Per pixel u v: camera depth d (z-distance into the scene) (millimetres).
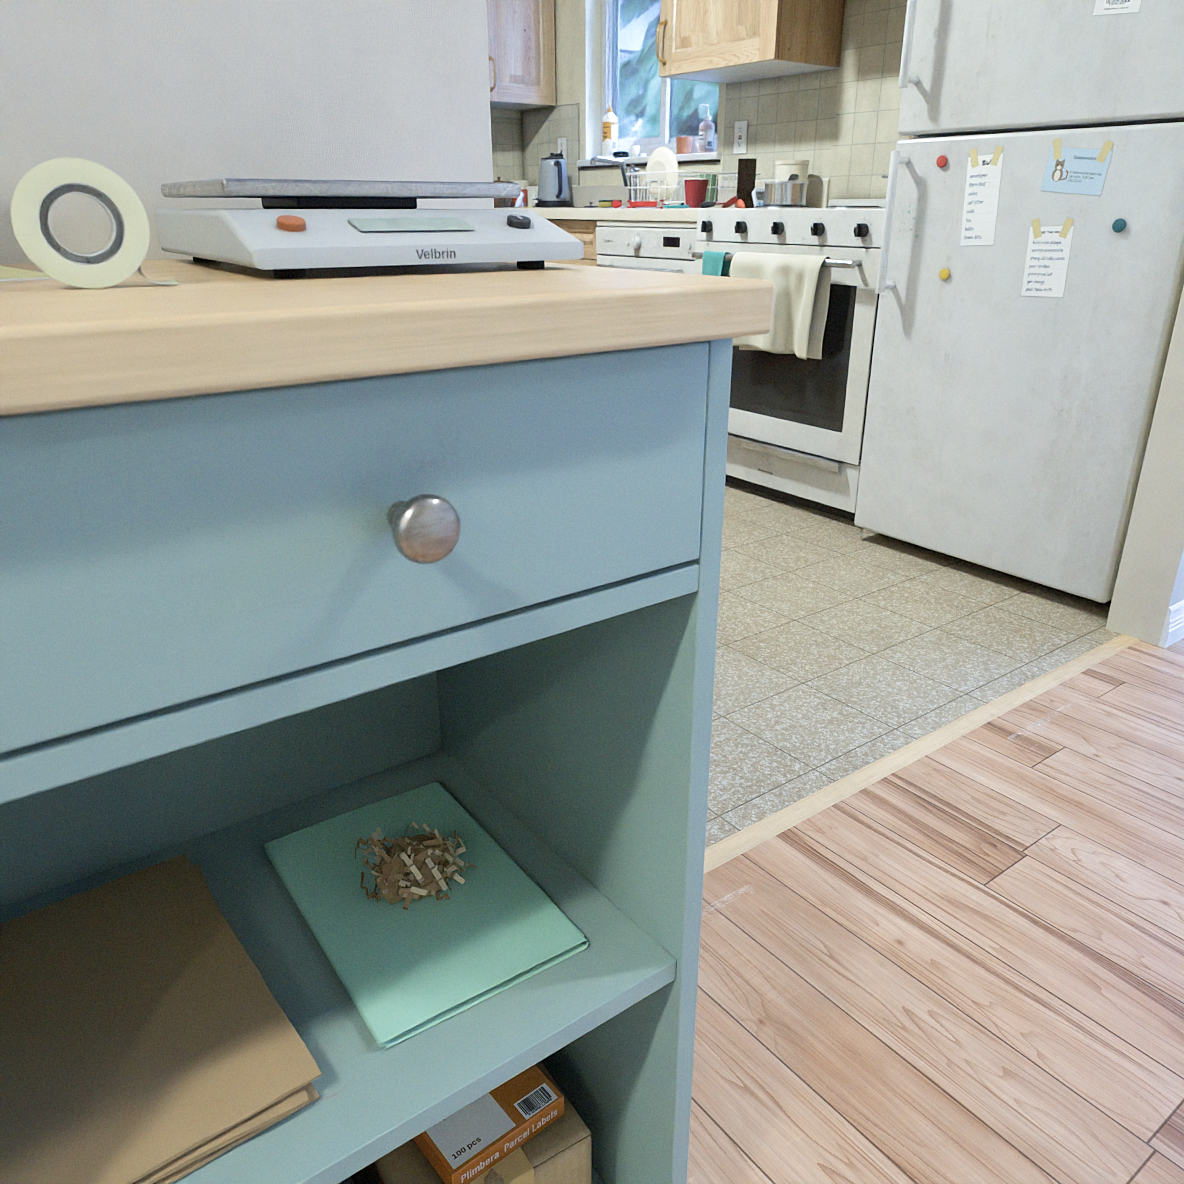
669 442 515
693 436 525
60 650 359
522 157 4886
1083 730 1778
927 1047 1107
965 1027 1134
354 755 889
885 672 1999
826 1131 1006
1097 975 1211
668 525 534
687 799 628
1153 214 1964
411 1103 575
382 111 744
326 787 881
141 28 633
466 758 905
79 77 621
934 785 1608
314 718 851
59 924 684
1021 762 1675
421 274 532
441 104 771
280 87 695
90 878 766
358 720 879
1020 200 2178
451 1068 598
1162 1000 1173
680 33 3415
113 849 775
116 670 374
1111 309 2073
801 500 3112
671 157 3472
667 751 634
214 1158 541
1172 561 2055
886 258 2434
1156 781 1621
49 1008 612
